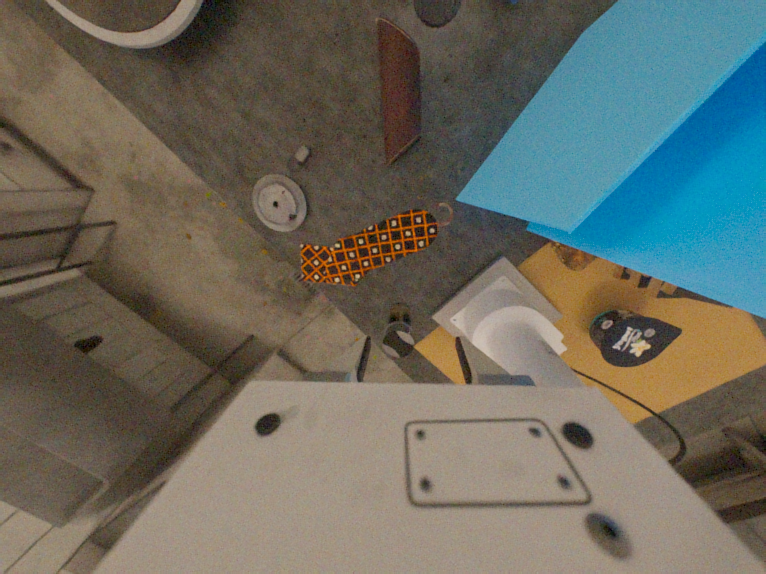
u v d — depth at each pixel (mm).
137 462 1274
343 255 447
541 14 316
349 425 63
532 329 360
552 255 432
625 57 172
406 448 57
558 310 471
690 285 174
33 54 1141
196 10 314
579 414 63
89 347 1168
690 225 184
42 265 1460
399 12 326
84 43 365
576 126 175
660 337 412
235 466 55
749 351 474
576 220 117
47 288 1420
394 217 425
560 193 142
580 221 117
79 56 372
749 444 1550
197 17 344
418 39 335
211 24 346
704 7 127
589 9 311
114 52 367
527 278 452
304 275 480
